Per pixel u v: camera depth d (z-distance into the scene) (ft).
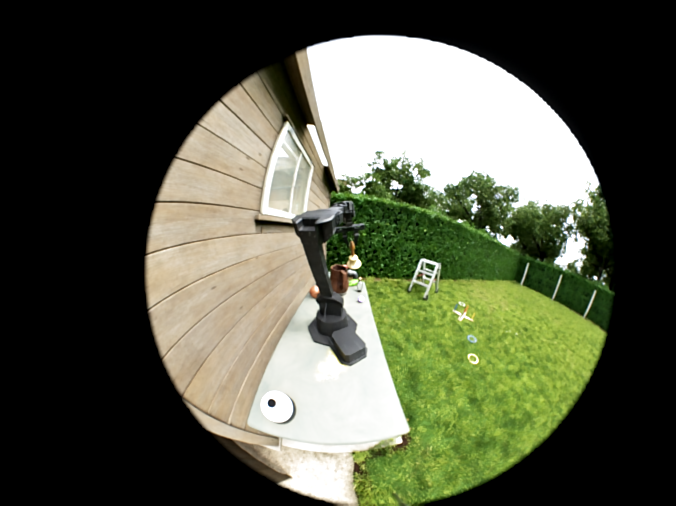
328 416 0.471
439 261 11.957
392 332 4.418
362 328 1.596
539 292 12.542
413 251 10.620
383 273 10.745
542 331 3.145
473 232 11.414
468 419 1.126
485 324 5.060
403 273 11.174
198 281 0.352
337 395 0.672
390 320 5.118
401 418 0.524
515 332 3.950
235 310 0.889
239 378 0.562
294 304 2.996
